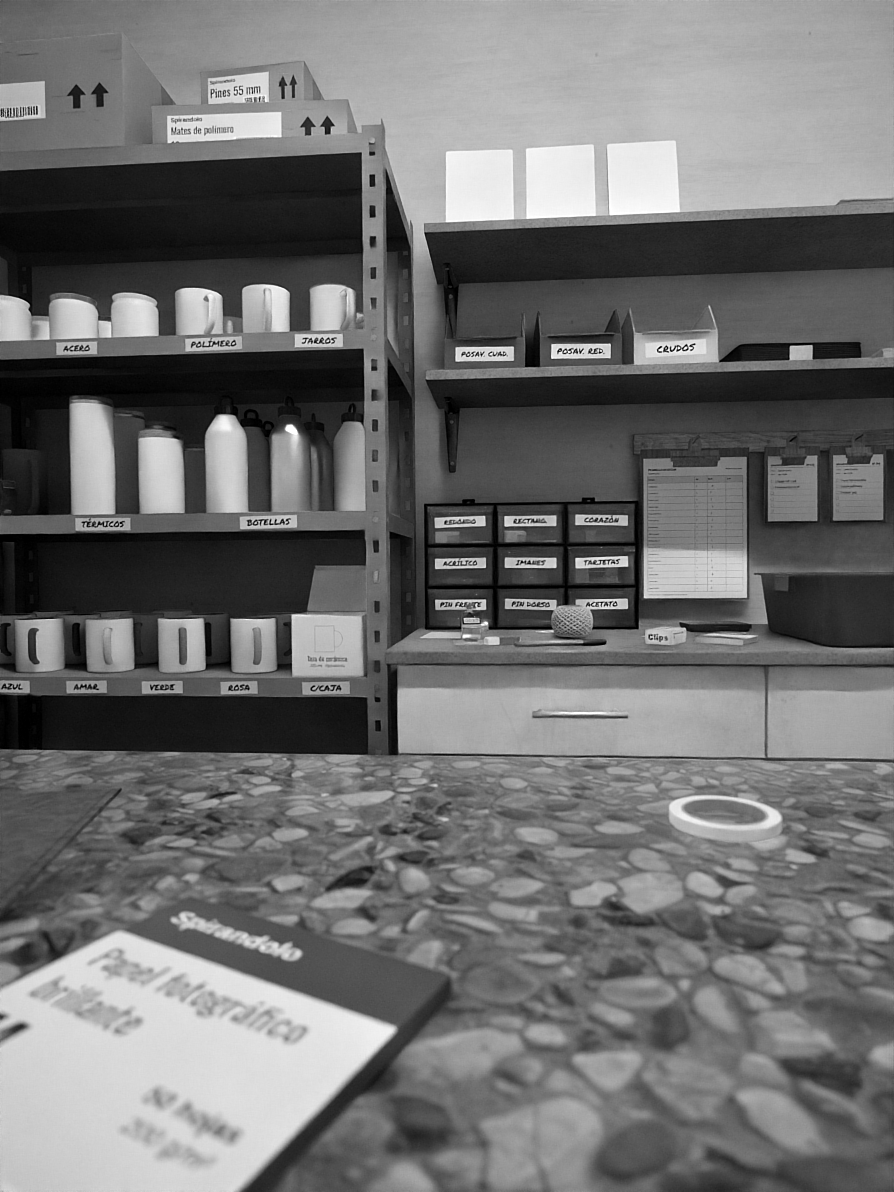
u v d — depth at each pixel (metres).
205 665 1.387
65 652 1.486
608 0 1.614
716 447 1.609
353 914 0.559
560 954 0.499
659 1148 0.332
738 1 1.593
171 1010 0.410
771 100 1.593
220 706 1.724
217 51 1.683
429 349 1.664
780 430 1.610
